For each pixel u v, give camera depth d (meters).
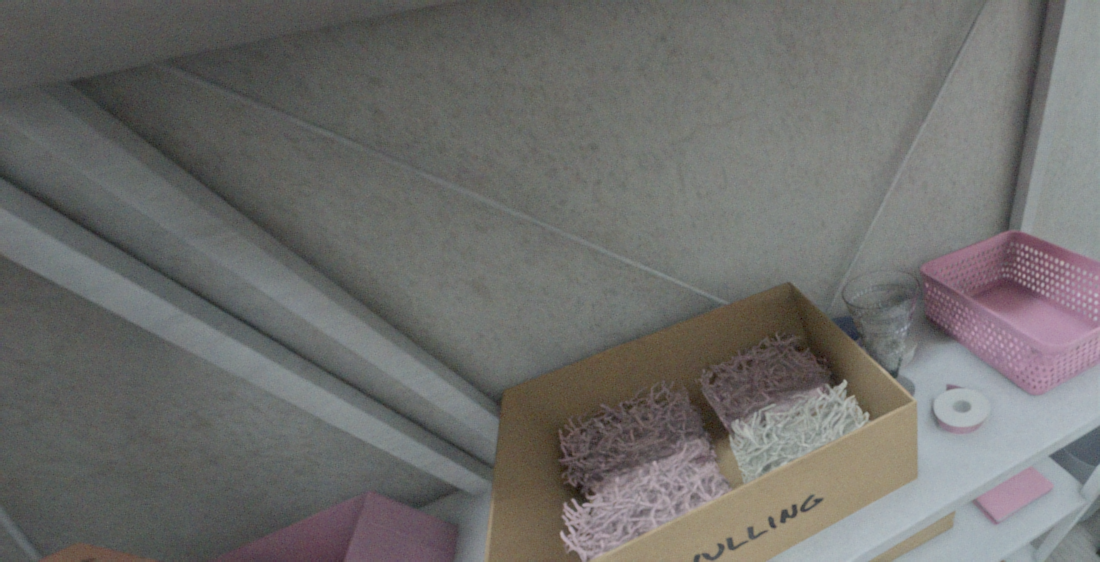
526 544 0.296
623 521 0.332
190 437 0.326
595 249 0.363
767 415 0.387
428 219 0.310
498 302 0.371
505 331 0.390
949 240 0.586
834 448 0.287
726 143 0.373
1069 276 0.506
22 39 0.117
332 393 0.330
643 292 0.429
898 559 0.749
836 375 0.469
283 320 0.308
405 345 0.339
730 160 0.384
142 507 0.340
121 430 0.302
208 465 0.345
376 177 0.282
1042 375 0.416
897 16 0.367
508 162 0.311
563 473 0.365
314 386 0.319
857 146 0.432
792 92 0.370
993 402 0.450
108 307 0.240
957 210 0.556
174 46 0.180
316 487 0.400
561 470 0.400
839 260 0.520
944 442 0.421
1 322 0.241
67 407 0.280
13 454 0.281
